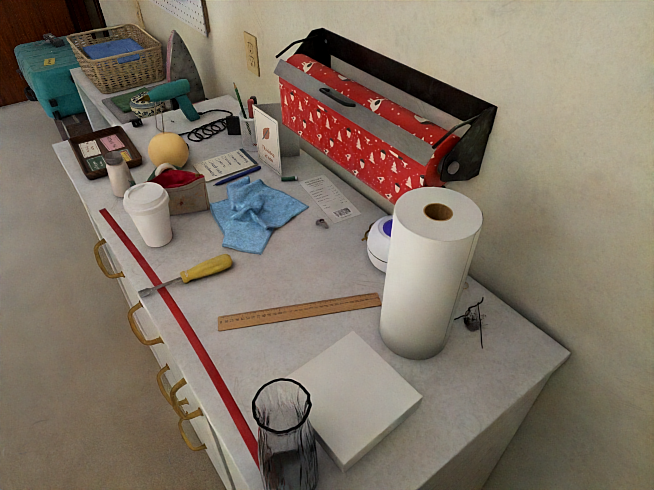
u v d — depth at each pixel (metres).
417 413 0.725
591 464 0.911
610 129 0.624
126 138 1.312
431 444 0.689
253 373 0.777
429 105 0.874
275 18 1.185
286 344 0.821
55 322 1.976
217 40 1.523
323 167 1.242
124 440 1.600
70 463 1.542
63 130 2.764
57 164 2.887
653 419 0.754
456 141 0.764
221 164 1.241
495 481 1.228
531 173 0.753
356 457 0.601
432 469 0.663
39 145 3.055
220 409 0.729
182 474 1.517
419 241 0.621
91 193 1.152
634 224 0.650
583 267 0.745
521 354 0.807
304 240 1.025
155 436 1.611
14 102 3.475
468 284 0.929
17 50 2.283
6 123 3.277
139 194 0.939
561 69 0.645
